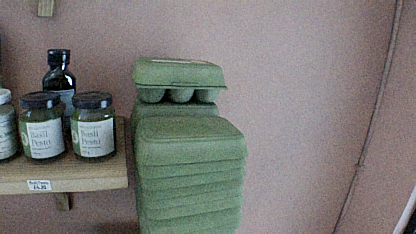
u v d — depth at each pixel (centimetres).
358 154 94.9
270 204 77.1
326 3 62.5
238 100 58.7
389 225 87.2
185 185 30.7
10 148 22.4
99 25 38.2
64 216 44.4
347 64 74.3
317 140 78.3
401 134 84.5
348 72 75.7
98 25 38.1
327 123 78.2
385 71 84.0
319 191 89.0
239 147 33.3
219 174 33.3
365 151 93.0
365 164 99.0
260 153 67.7
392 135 87.9
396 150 86.3
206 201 33.8
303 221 90.8
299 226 90.6
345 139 86.5
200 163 31.2
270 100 63.5
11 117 22.4
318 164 82.9
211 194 34.1
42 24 32.5
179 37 46.9
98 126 27.0
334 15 65.3
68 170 25.0
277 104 65.1
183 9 45.3
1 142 21.1
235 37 53.0
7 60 30.6
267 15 55.1
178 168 29.6
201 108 41.1
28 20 30.8
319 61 67.8
